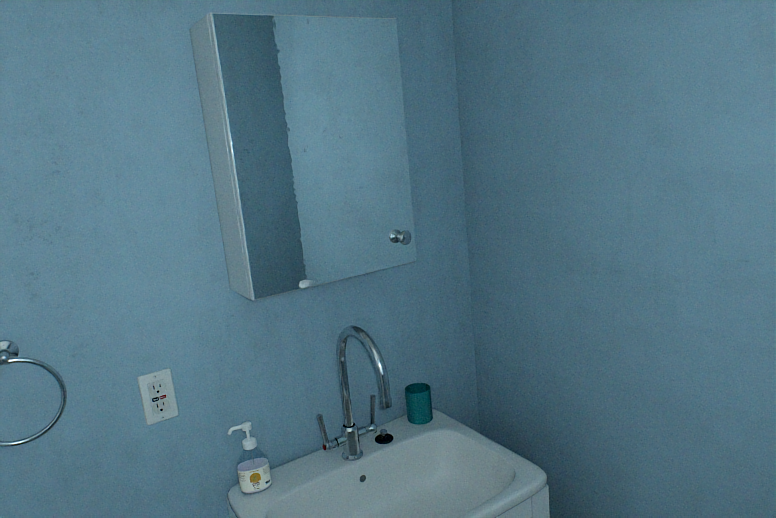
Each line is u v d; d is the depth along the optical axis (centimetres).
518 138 142.7
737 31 96.8
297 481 133.3
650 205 116.3
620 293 126.3
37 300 109.7
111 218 114.9
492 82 146.4
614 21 115.1
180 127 119.9
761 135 96.7
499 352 164.5
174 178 120.5
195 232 124.3
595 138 124.1
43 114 106.5
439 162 157.8
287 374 140.6
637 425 129.3
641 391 126.6
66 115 108.5
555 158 134.2
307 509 132.1
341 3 136.1
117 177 114.6
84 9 107.9
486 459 140.2
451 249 164.1
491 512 117.1
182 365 126.3
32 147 106.2
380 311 153.4
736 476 112.0
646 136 114.1
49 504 115.3
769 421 104.7
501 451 137.4
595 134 123.9
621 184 120.9
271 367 138.1
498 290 159.7
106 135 112.6
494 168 151.8
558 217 136.8
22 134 105.1
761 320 102.5
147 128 116.4
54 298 111.2
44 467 114.0
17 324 108.4
